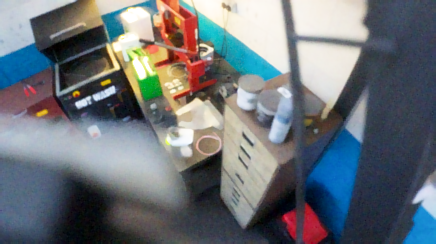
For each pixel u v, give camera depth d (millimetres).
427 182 628
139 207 180
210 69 2069
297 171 688
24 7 1723
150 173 120
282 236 1479
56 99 1904
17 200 98
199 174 2077
